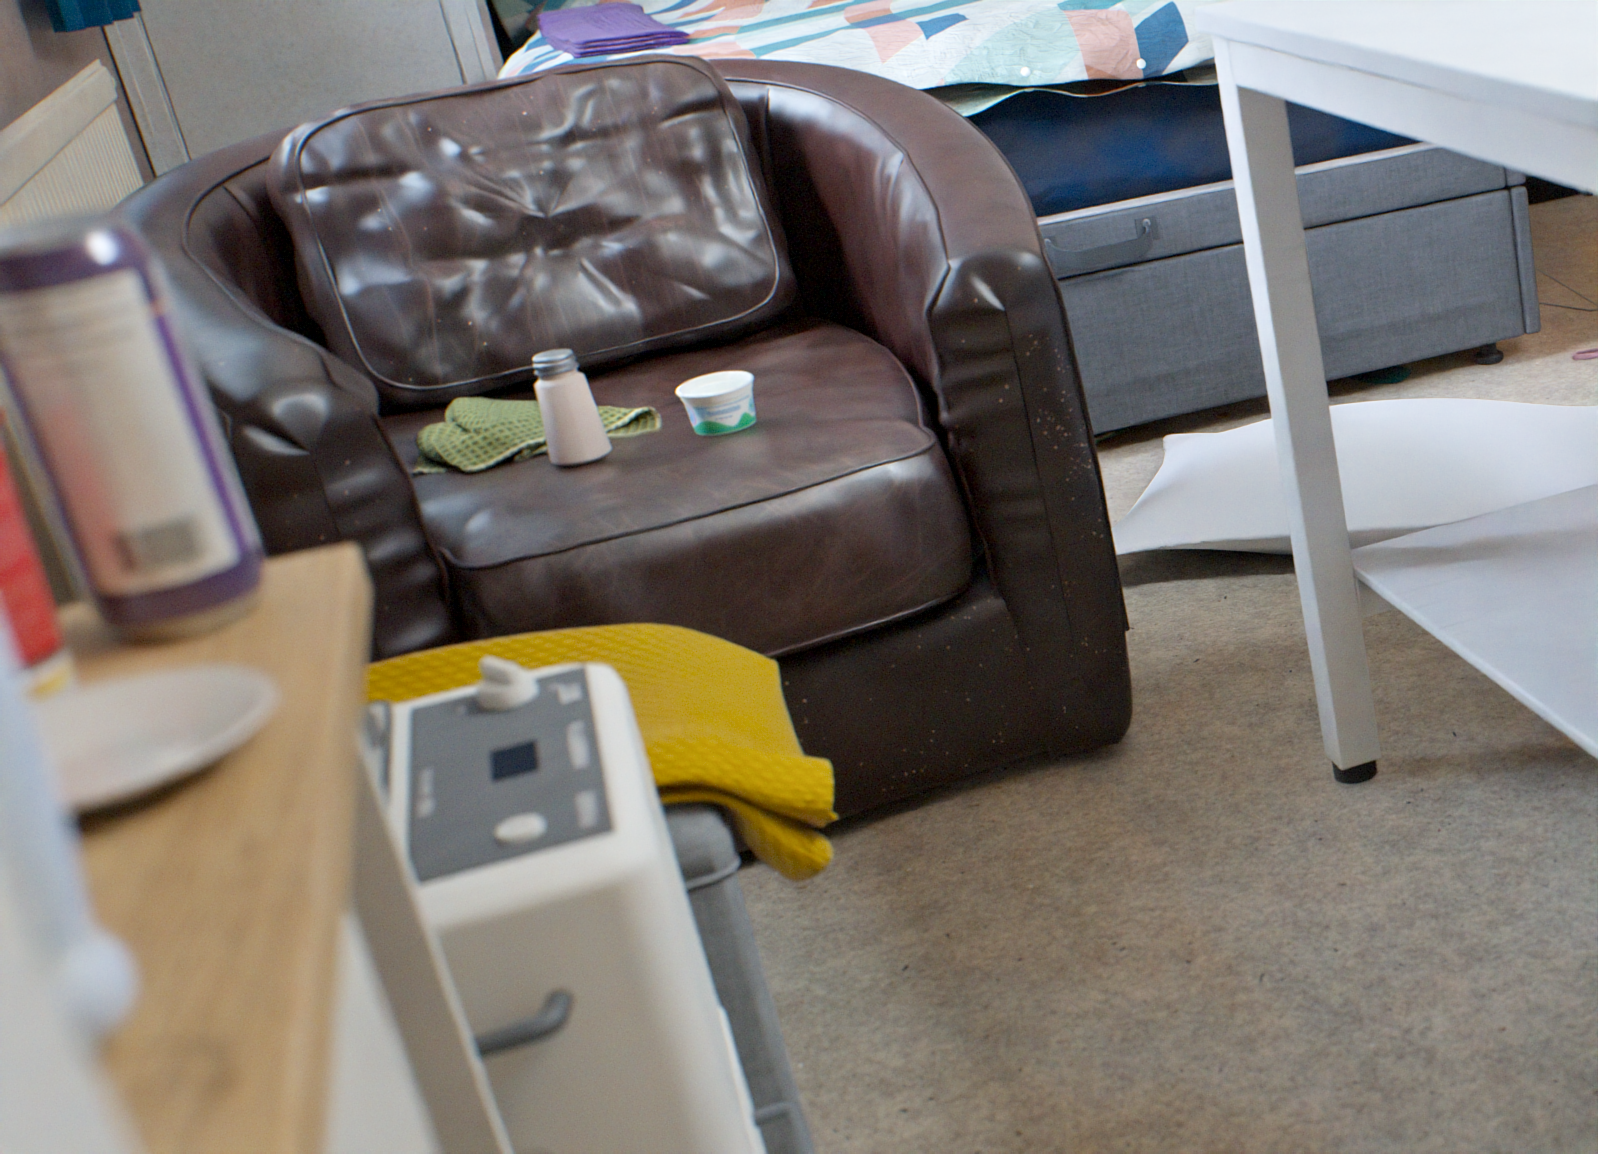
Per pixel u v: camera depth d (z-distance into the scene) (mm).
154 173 3806
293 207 2397
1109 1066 1846
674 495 2083
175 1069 594
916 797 2359
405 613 1973
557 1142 1211
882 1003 1979
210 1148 556
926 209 2301
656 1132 1232
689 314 2542
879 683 2234
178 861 714
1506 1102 1739
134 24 3715
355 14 3851
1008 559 2258
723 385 2263
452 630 2014
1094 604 2288
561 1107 1205
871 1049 1911
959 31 3074
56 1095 369
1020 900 2126
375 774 1028
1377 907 2039
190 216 2316
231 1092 580
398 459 1954
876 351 2521
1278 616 2716
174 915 678
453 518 2087
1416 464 2824
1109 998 1945
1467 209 3460
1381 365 3489
